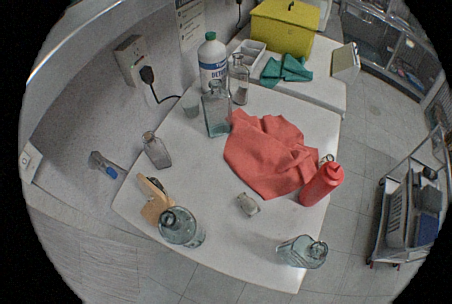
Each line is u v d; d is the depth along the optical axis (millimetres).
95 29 66
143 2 86
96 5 77
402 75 1924
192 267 1103
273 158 544
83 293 824
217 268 410
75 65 65
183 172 539
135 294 941
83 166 377
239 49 792
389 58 1861
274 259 423
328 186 365
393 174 1447
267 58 814
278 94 697
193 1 533
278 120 633
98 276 956
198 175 535
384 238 1030
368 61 2044
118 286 949
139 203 486
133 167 540
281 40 774
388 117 1815
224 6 742
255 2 1059
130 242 652
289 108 664
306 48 755
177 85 689
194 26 616
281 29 728
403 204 941
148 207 463
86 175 393
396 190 1120
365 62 2085
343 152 1565
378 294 885
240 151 573
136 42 368
